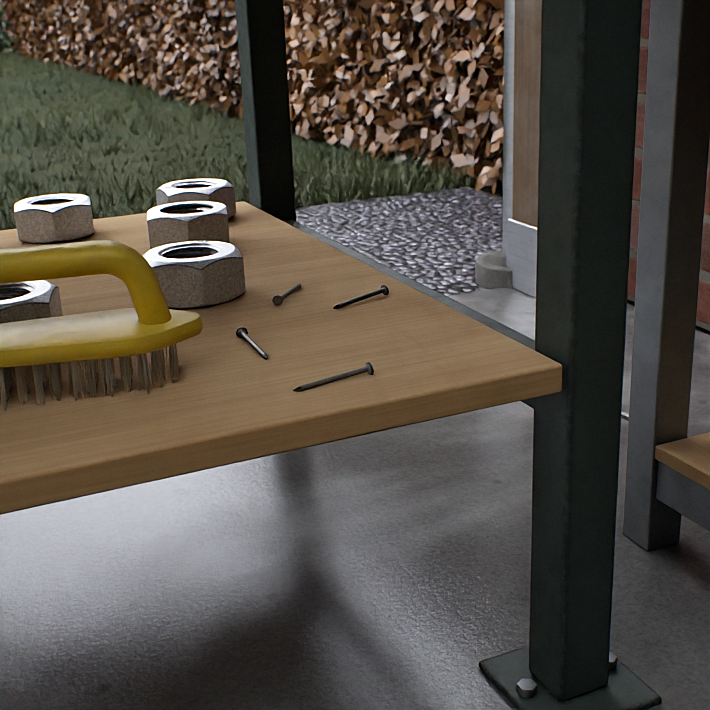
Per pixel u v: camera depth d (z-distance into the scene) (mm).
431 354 618
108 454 500
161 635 778
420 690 704
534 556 673
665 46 738
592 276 583
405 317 691
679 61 729
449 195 2440
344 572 852
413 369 595
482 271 1668
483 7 2378
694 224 778
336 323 684
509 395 584
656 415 821
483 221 2152
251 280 797
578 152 556
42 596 837
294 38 3623
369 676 721
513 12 1542
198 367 613
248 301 742
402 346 634
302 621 788
